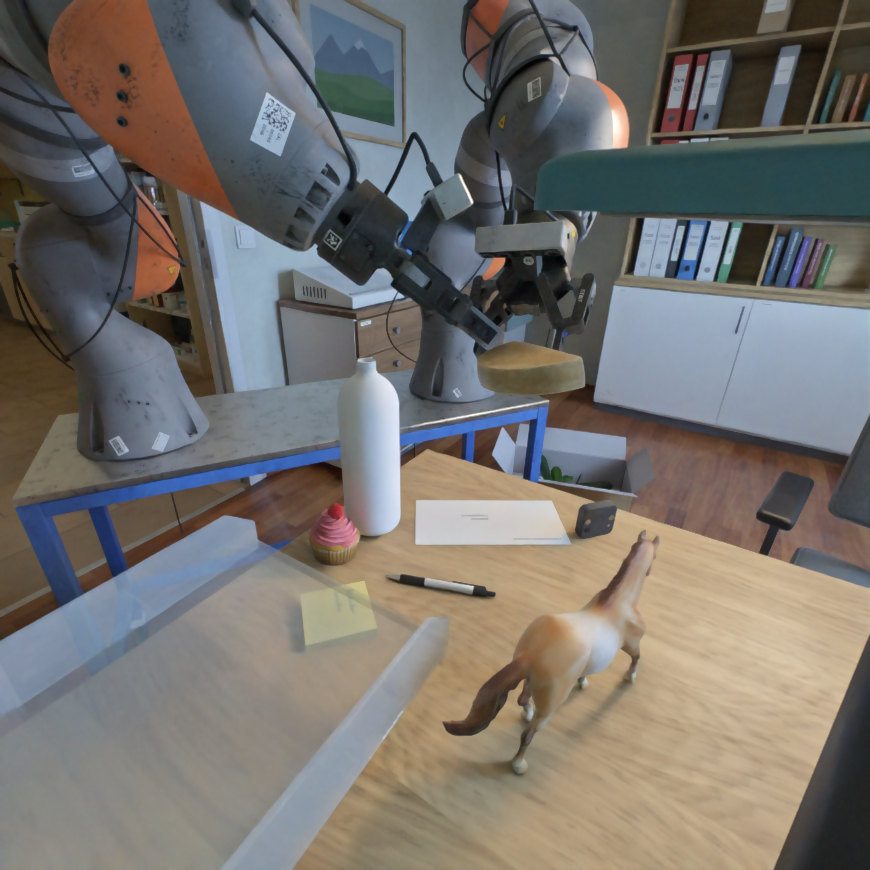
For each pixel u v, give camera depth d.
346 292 1.832
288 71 0.336
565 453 2.187
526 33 0.647
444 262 1.072
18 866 0.326
